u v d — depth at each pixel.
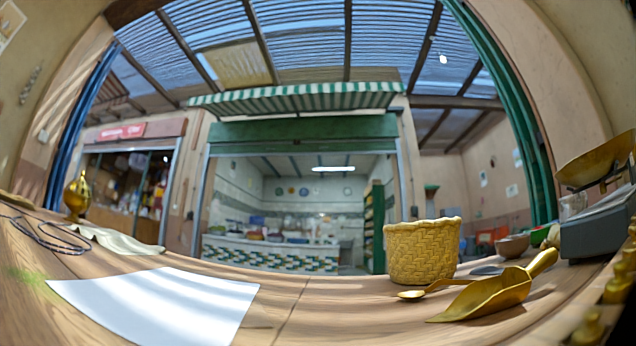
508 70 0.599
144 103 4.723
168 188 3.784
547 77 0.348
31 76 0.752
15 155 0.691
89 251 0.238
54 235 0.220
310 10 2.487
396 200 3.146
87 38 1.189
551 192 0.370
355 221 6.330
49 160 0.956
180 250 3.342
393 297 0.223
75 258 0.176
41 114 0.867
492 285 0.125
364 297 0.241
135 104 4.614
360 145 3.390
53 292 0.075
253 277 0.366
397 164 3.198
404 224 0.300
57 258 0.142
